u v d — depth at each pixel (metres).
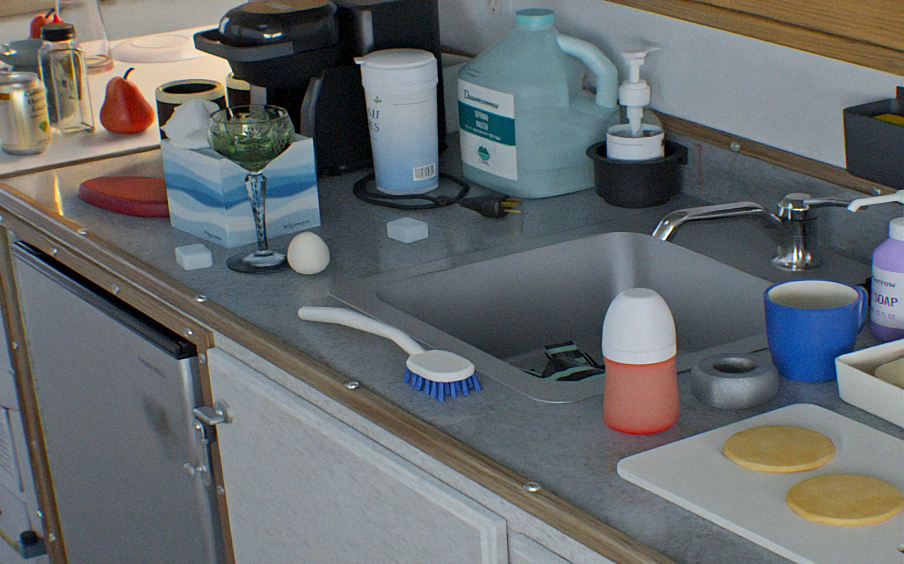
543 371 2.090
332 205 2.413
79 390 2.485
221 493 2.221
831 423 1.765
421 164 2.421
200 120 2.239
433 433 1.781
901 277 1.913
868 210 2.156
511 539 1.709
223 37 2.431
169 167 2.316
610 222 2.314
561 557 1.675
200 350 2.147
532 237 2.280
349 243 2.282
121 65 3.097
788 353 1.854
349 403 1.882
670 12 1.810
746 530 1.584
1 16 3.901
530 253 2.239
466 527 1.755
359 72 2.471
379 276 2.173
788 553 1.550
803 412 1.789
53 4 3.947
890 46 1.586
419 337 2.005
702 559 1.558
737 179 2.322
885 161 2.007
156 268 2.226
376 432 1.886
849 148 2.044
